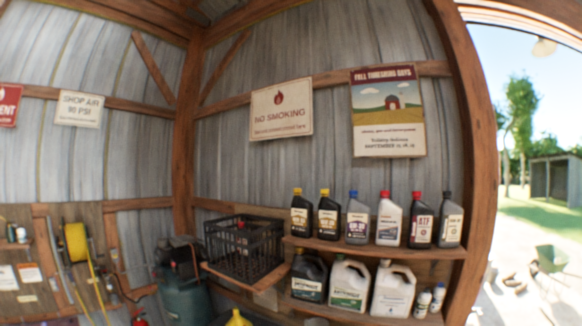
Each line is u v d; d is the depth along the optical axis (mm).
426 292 610
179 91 1576
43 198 525
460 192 718
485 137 533
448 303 592
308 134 1075
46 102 506
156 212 1428
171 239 1115
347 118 1012
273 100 1195
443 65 708
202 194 1600
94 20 656
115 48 936
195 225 1660
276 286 1151
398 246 699
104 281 845
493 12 443
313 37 1106
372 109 901
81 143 827
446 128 759
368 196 954
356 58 975
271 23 1282
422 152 784
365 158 963
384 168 920
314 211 1078
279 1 1207
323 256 1004
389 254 645
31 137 422
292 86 1129
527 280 1267
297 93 1112
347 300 765
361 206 758
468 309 501
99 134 962
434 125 787
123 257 1084
